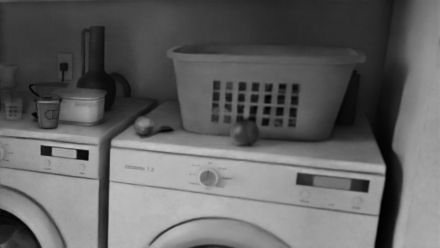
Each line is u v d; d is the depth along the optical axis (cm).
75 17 248.2
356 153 147.1
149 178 164.2
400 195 140.3
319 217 146.3
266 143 158.6
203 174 154.7
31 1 253.8
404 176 138.0
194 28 226.8
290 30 211.4
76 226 179.7
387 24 197.4
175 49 176.3
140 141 163.8
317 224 147.0
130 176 166.8
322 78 150.9
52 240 180.2
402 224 133.4
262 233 151.7
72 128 181.5
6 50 267.6
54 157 176.8
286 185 147.6
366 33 200.8
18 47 264.3
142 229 169.6
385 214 159.5
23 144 180.7
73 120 186.6
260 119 161.8
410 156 133.4
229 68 159.7
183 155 158.4
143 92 242.5
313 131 157.7
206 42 226.0
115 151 167.0
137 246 171.7
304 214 147.8
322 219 146.1
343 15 202.6
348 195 141.5
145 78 240.7
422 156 124.4
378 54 200.7
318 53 177.0
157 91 239.7
